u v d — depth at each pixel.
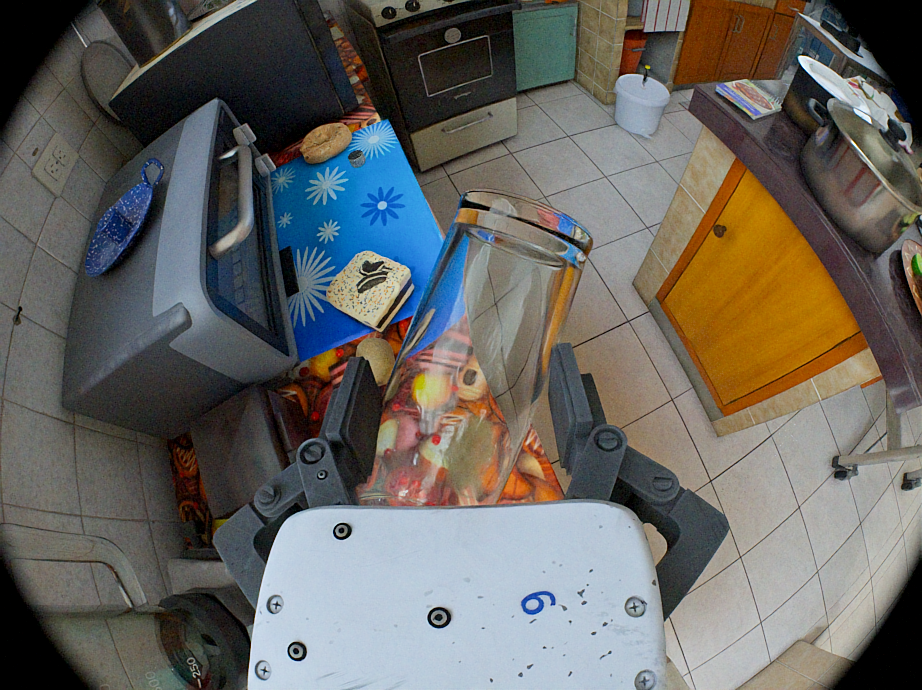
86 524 0.241
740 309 0.789
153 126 0.419
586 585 0.069
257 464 0.304
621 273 1.340
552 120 1.689
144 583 0.280
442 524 0.086
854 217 0.340
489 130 1.541
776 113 0.482
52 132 0.275
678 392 1.158
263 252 0.426
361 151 0.531
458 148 1.569
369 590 0.072
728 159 0.616
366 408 0.142
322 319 0.453
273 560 0.080
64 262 0.316
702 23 1.224
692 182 0.768
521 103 1.767
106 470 0.308
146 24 0.285
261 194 0.472
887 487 0.819
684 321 1.072
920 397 0.265
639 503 0.103
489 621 0.065
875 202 0.289
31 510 0.173
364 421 0.138
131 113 0.373
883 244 0.327
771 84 0.520
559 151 1.599
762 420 0.819
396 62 1.075
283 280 0.453
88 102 0.359
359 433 0.132
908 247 0.325
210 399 0.362
